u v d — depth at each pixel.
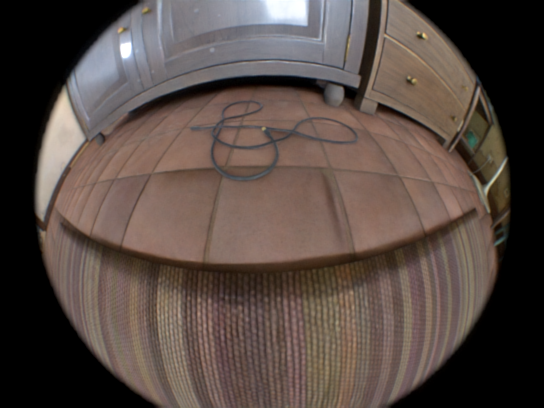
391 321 0.081
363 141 0.269
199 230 0.153
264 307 0.105
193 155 0.231
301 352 0.077
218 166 0.206
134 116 0.528
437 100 0.214
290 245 0.146
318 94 0.466
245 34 0.197
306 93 0.461
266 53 0.247
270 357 0.075
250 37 0.205
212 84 0.627
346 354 0.069
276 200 0.178
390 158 0.242
